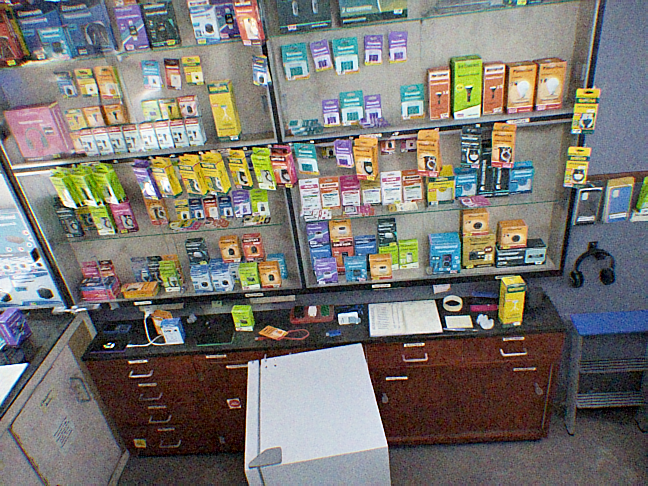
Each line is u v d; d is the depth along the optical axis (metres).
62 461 2.087
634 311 2.280
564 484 2.258
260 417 1.727
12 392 1.849
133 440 2.513
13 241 2.084
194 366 2.233
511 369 2.220
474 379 2.261
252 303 2.354
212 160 1.772
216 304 2.361
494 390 2.291
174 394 2.330
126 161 1.845
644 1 1.646
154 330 2.334
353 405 1.705
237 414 2.385
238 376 2.254
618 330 2.209
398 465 2.434
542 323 2.064
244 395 2.316
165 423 2.438
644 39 1.704
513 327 2.071
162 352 2.194
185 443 2.510
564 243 1.951
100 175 1.802
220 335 2.233
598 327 2.234
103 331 2.353
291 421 1.677
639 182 1.970
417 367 2.184
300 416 1.691
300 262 2.044
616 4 1.653
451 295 2.262
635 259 2.151
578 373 2.324
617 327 2.222
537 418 2.375
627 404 2.353
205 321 2.348
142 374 2.271
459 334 2.073
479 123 1.722
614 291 2.240
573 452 2.387
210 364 2.222
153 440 2.508
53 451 2.035
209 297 2.155
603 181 1.954
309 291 2.118
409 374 2.242
